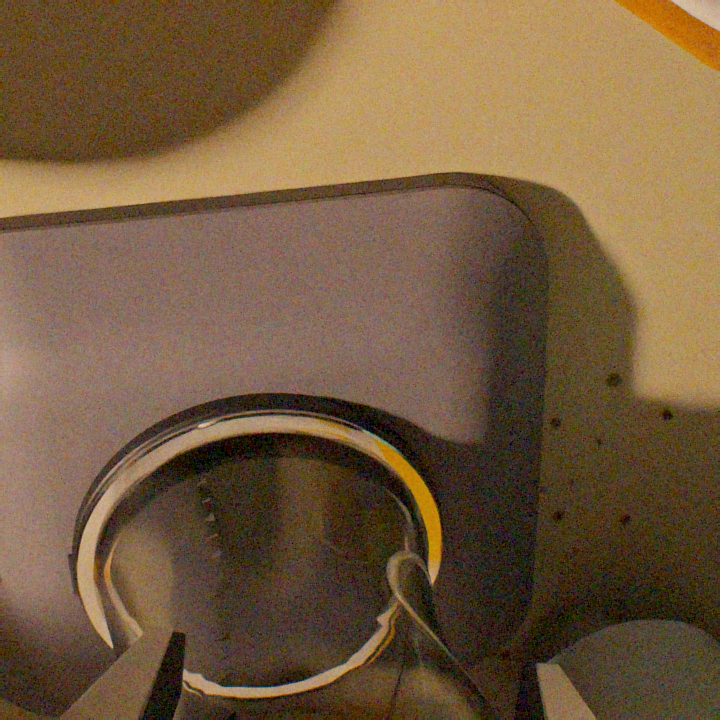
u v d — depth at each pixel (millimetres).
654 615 323
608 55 269
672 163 279
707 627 327
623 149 277
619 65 270
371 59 266
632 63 270
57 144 267
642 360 295
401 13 263
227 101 266
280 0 260
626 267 287
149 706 164
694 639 296
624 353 294
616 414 300
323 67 265
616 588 318
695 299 291
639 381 297
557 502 307
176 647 181
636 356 295
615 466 305
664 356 295
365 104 269
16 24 258
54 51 260
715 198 283
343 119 270
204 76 264
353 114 269
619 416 300
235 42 262
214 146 269
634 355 295
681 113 275
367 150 272
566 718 161
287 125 269
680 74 272
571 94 272
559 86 271
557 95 271
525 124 273
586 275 286
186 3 259
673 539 315
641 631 297
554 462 303
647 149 277
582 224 282
